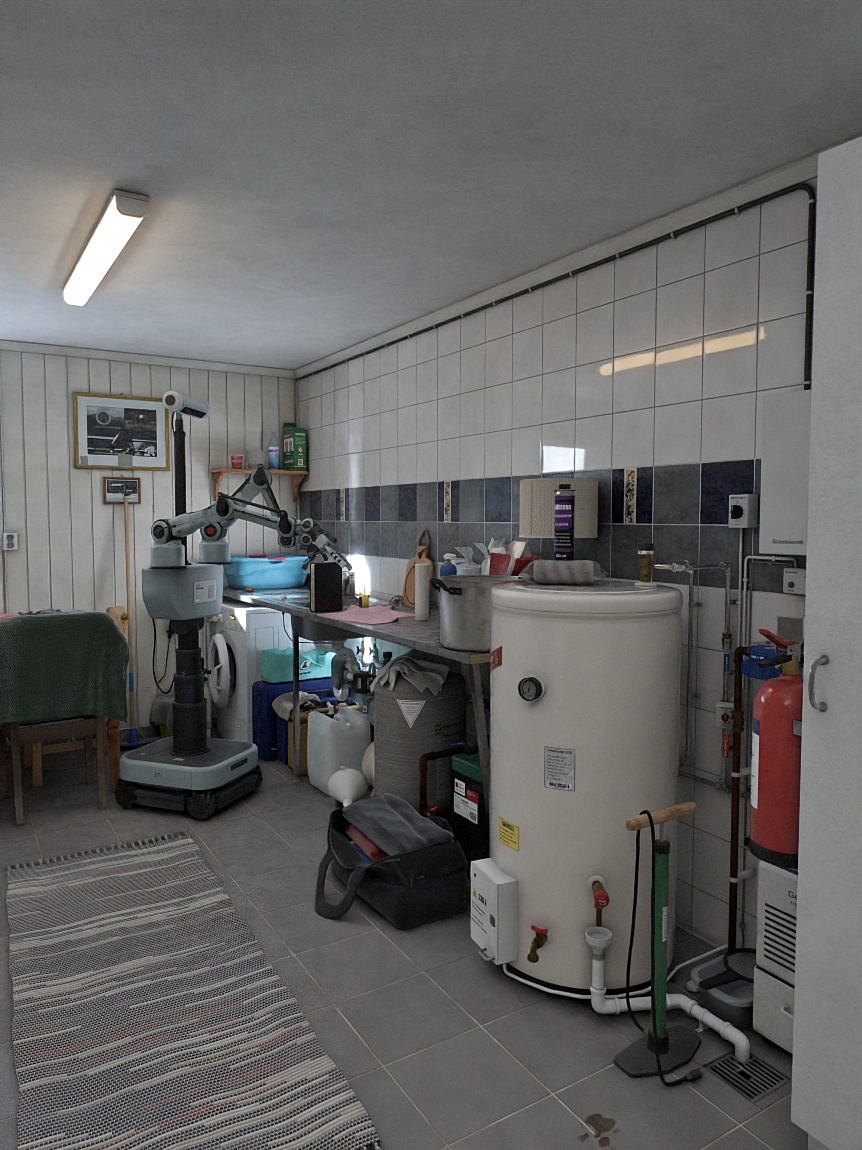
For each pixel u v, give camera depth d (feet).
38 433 15.026
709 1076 6.451
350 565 10.691
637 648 7.192
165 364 16.148
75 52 5.555
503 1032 7.001
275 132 6.708
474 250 9.671
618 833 7.251
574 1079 6.416
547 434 10.489
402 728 10.723
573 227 8.901
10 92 6.079
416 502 13.433
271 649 15.170
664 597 7.332
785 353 7.516
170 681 16.553
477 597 8.766
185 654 12.458
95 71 5.791
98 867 10.248
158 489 16.231
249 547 17.300
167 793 12.041
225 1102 6.135
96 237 8.918
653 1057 6.620
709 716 8.395
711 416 8.257
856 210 4.943
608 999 7.202
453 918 8.989
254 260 10.053
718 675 8.281
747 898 8.062
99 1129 5.864
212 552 12.835
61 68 5.753
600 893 6.966
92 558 15.650
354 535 15.490
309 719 13.393
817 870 5.302
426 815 10.229
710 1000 7.188
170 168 7.402
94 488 15.591
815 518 5.238
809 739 5.322
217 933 8.616
